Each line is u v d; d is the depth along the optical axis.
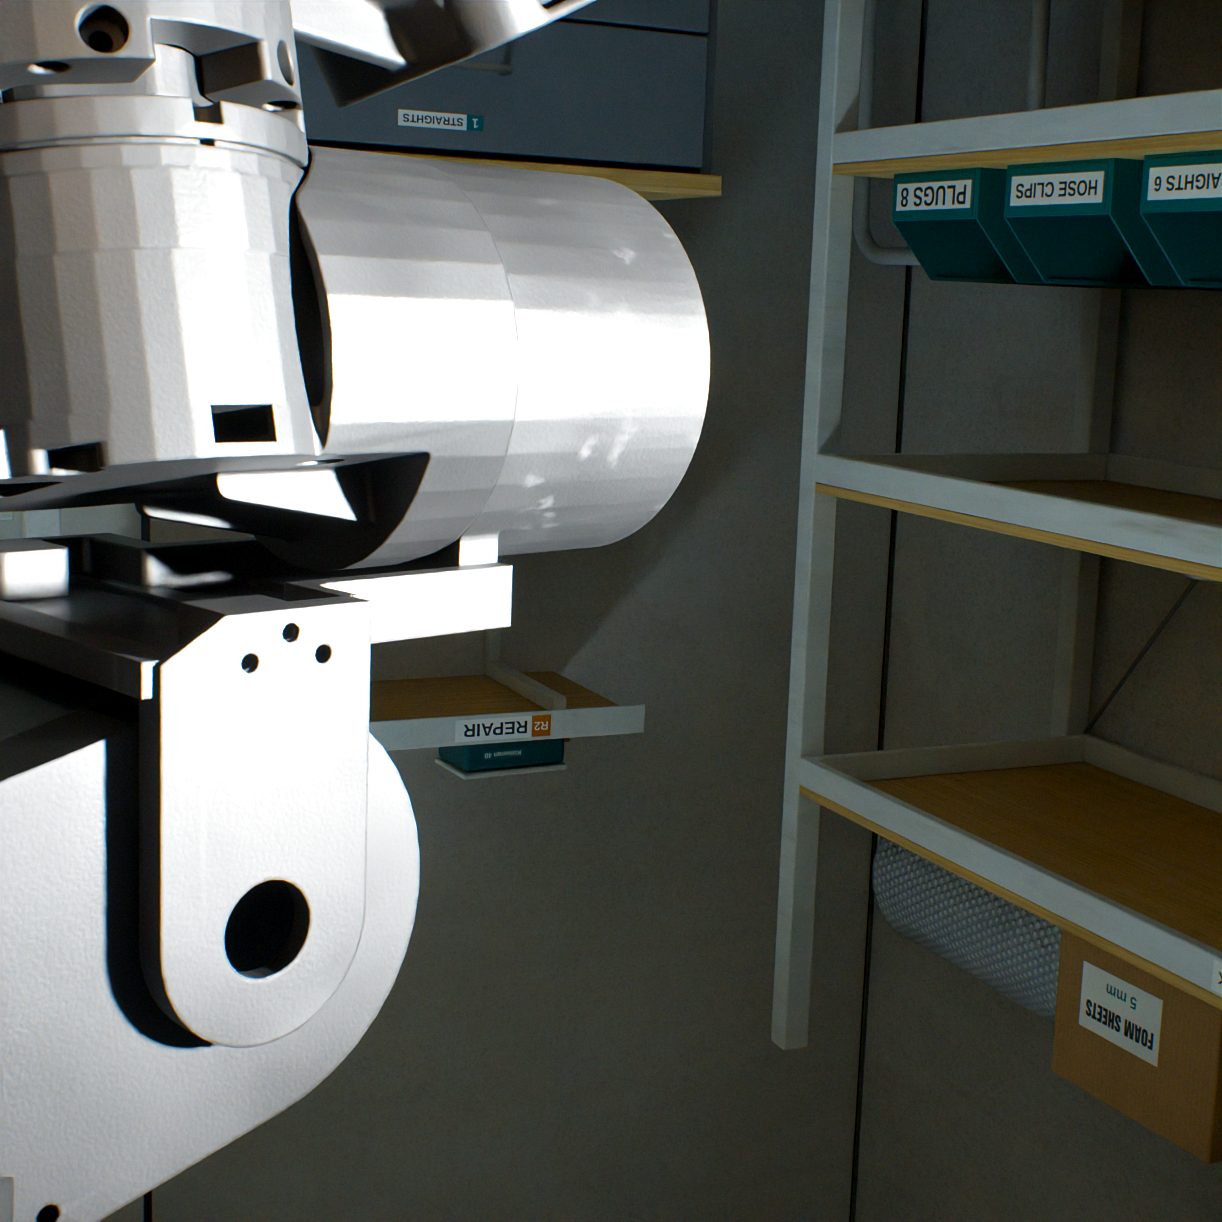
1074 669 2.500
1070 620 2.496
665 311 0.286
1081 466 2.434
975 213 2.031
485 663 2.697
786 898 2.376
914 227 2.191
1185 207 1.729
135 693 0.223
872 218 2.864
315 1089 2.697
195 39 0.240
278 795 0.237
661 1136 2.964
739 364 2.806
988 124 1.936
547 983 2.832
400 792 0.260
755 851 2.955
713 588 2.847
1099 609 2.519
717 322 2.779
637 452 0.287
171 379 0.228
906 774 2.392
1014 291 2.666
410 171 0.267
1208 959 1.678
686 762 2.875
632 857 2.861
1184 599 2.367
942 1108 2.899
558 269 0.273
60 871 0.224
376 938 0.261
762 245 2.790
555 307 0.270
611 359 0.278
